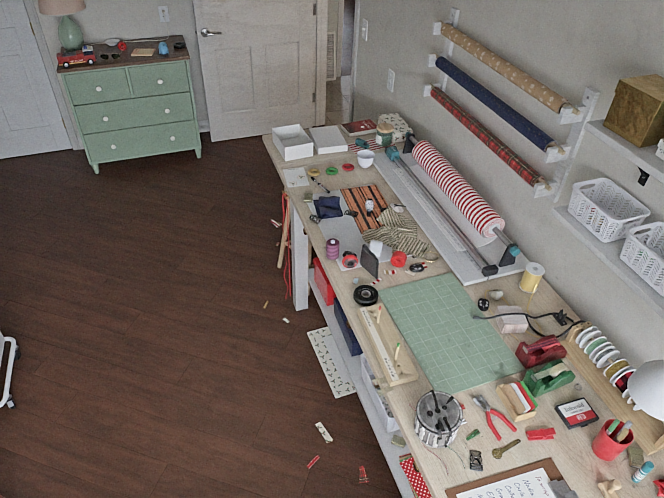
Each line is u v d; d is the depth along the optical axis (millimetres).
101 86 3478
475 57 1911
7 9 3396
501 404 1452
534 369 1547
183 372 2555
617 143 1244
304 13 3849
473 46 1897
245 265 3164
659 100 1145
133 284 3013
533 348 1525
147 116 3723
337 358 2640
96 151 3764
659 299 1235
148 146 3876
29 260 3146
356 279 1824
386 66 2836
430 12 2283
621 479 1288
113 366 2569
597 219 1390
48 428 2299
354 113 3463
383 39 2803
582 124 1544
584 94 1513
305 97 4309
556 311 1732
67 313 2827
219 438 2291
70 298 2913
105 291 2963
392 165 2378
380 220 2074
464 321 1684
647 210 1371
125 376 2526
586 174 1592
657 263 1228
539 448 1351
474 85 1950
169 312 2855
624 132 1255
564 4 1536
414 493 1876
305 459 2228
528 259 1960
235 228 3437
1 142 3939
